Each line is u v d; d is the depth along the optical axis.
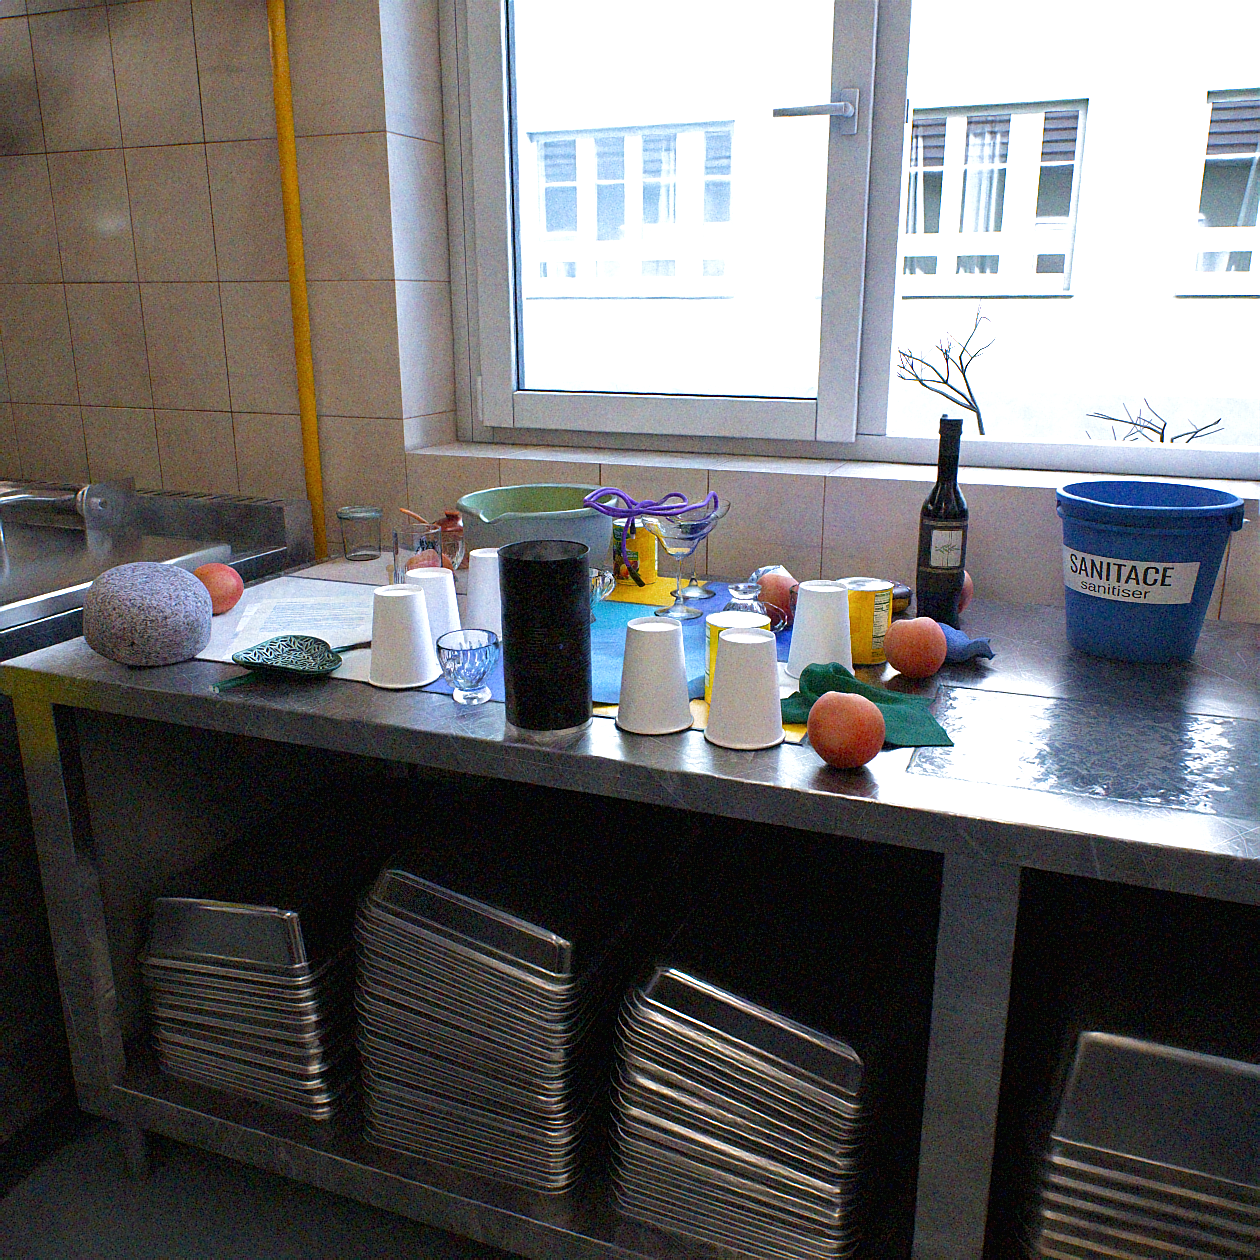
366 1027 1.531
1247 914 1.388
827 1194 1.323
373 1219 1.694
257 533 2.154
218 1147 1.620
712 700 1.239
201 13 2.205
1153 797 1.102
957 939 1.110
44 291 2.531
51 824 1.568
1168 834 1.025
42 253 2.505
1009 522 1.889
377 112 2.121
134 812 1.739
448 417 2.430
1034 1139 1.226
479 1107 1.484
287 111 2.126
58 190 2.444
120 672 1.476
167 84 2.275
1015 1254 1.255
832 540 2.009
